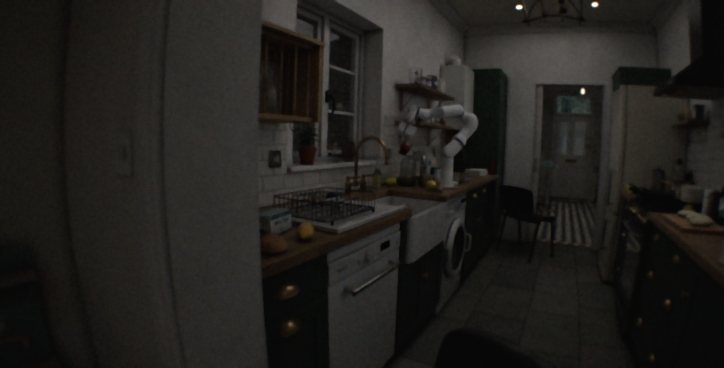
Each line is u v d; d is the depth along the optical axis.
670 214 1.670
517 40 4.205
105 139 0.665
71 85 0.816
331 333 1.270
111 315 0.774
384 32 2.639
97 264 0.780
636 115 2.665
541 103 4.189
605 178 3.832
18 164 0.765
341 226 1.298
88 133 0.733
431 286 2.260
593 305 2.517
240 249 0.677
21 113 0.761
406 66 3.027
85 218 0.798
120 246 0.666
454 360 0.808
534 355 0.676
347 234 1.275
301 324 1.102
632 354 1.766
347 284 1.345
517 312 2.497
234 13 0.610
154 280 0.548
